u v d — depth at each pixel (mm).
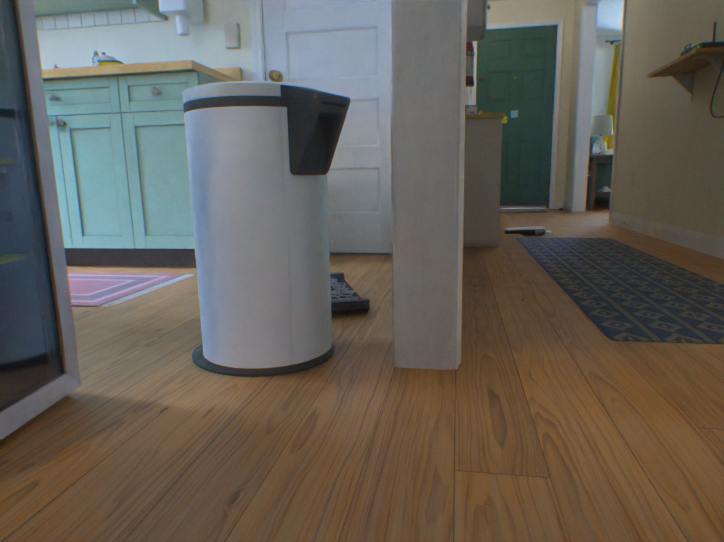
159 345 1324
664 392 983
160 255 2538
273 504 668
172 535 613
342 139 2713
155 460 779
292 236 1075
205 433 859
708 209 2621
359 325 1468
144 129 2343
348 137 2705
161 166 2362
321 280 1153
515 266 2358
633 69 3779
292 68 2690
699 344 1250
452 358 1111
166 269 2463
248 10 2661
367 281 2085
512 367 1125
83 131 2398
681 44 2968
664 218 3175
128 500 682
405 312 1111
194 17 2592
